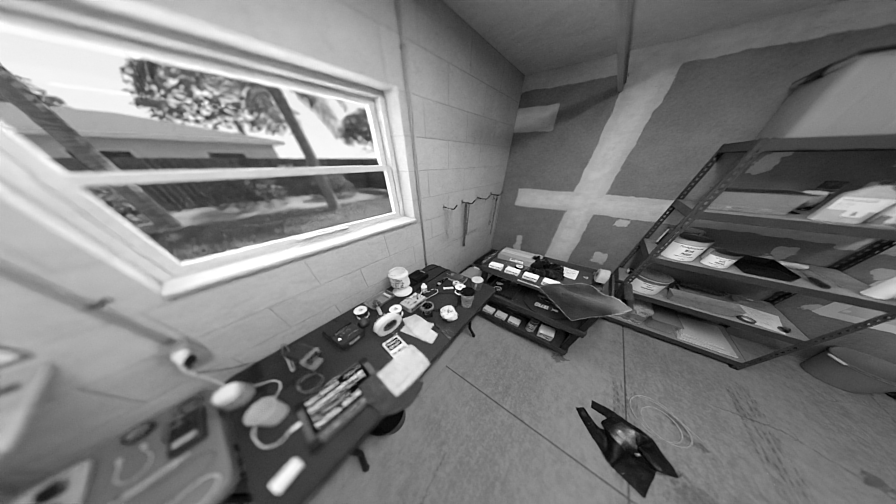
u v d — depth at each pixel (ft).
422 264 4.875
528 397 3.855
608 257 5.948
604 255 5.984
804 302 4.145
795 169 3.381
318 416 1.975
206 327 2.092
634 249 5.404
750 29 2.974
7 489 1.556
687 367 4.402
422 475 2.906
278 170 2.239
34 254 1.253
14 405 1.186
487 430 3.387
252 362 2.503
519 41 3.412
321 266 2.811
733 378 4.179
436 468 2.972
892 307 2.778
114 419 1.852
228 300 2.139
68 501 1.512
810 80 2.585
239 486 2.804
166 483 1.599
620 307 3.108
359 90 2.492
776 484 2.818
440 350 2.708
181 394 2.175
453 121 3.600
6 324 1.279
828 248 3.616
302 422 1.933
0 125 1.214
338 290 3.226
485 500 2.692
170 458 1.733
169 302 1.803
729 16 2.825
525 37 3.300
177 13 1.276
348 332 2.811
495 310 5.595
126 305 1.621
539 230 6.789
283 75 2.020
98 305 1.489
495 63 3.804
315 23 1.762
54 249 1.295
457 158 4.152
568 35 3.250
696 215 3.410
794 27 2.793
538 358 4.609
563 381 4.131
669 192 4.429
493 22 2.937
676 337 4.841
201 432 1.842
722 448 3.170
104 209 1.534
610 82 4.058
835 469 2.953
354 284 3.437
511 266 4.507
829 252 3.633
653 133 4.094
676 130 3.898
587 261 6.395
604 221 5.491
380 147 3.167
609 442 3.194
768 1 2.558
